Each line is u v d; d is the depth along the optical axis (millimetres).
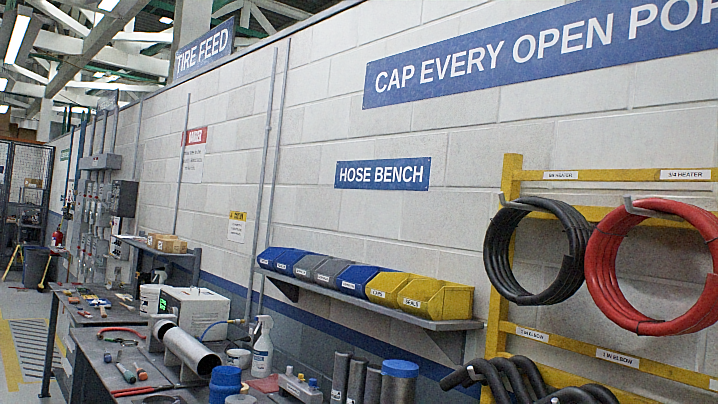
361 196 2200
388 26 2167
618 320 1099
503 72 1661
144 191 4932
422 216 1894
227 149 3415
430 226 1857
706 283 973
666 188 1240
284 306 2623
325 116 2491
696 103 1210
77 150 8376
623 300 1181
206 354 2117
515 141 1600
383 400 1582
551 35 1533
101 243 5781
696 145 1198
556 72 1507
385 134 2115
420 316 1603
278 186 2805
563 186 1456
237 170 3254
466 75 1787
